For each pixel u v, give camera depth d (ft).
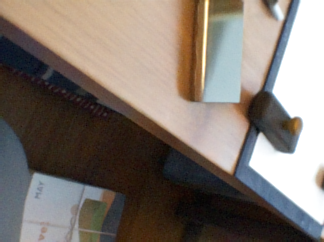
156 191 4.702
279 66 1.610
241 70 1.439
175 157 4.471
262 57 1.533
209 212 4.691
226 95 1.310
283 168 1.698
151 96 1.134
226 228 4.489
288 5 1.646
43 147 3.613
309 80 1.807
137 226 4.529
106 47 1.009
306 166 1.858
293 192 1.785
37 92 3.526
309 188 1.904
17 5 0.834
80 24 0.949
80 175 3.924
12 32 0.882
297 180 1.804
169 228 4.917
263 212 4.701
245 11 1.428
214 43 1.244
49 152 3.661
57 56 0.928
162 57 1.152
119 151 4.253
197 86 1.229
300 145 1.795
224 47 1.282
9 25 0.851
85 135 3.929
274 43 1.588
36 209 3.077
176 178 4.402
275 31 1.587
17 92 3.393
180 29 1.196
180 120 1.229
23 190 2.397
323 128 1.961
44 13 0.880
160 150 4.693
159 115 1.163
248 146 1.494
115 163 4.228
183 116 1.237
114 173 4.229
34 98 3.510
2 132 2.276
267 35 1.546
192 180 4.260
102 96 1.098
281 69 1.617
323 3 1.854
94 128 3.999
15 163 2.347
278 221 4.556
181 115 1.230
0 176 2.287
